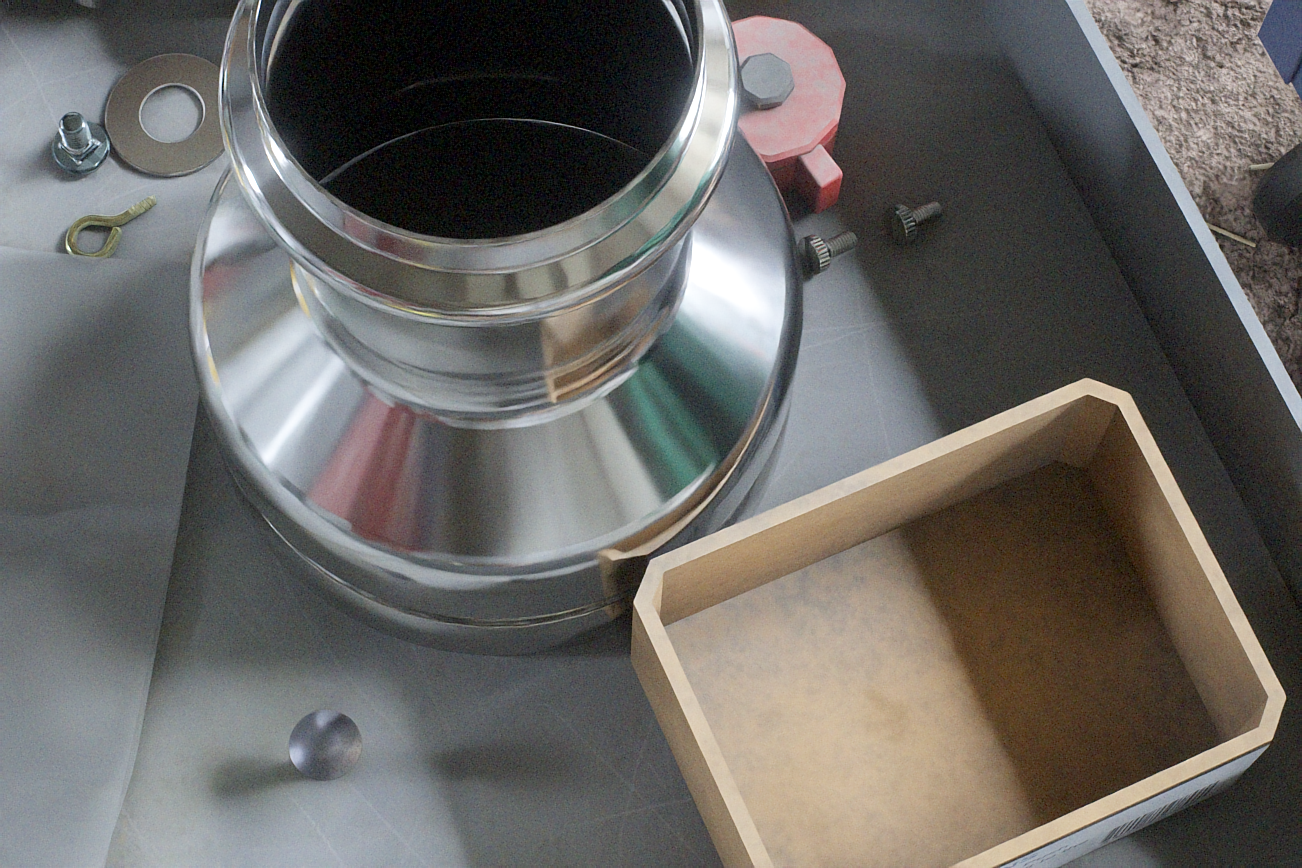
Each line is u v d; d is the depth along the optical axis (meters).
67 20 0.591
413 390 0.487
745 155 0.527
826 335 0.570
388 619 0.536
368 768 0.538
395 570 0.505
